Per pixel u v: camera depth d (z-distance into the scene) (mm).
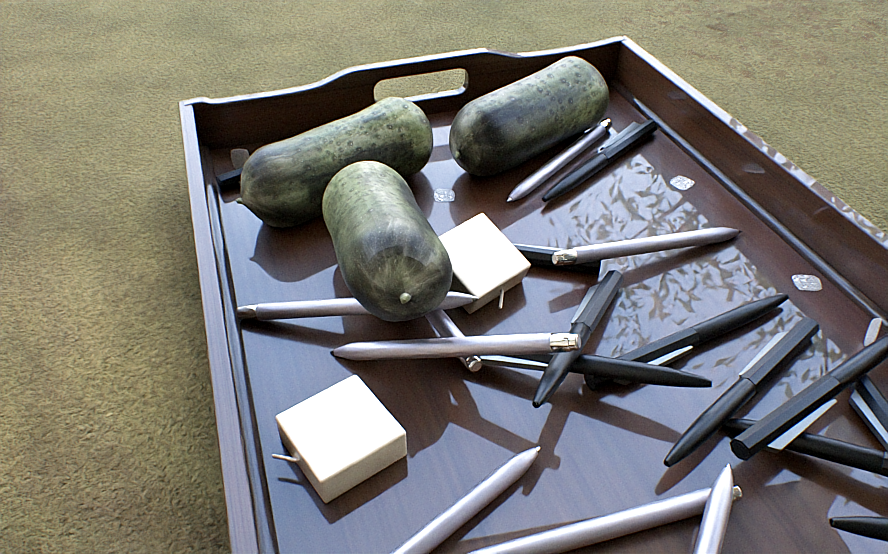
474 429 355
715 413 342
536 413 362
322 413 340
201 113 536
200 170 462
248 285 437
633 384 375
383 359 378
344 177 425
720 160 518
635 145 557
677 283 435
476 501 314
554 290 431
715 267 446
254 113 549
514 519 317
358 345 382
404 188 423
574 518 318
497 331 406
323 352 395
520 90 511
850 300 422
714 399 367
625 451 344
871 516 289
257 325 411
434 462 340
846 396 368
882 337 373
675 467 337
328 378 380
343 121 484
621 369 355
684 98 543
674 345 384
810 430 352
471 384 376
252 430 350
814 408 340
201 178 455
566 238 469
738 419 350
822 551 305
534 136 505
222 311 364
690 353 392
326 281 439
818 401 341
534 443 348
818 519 316
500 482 322
